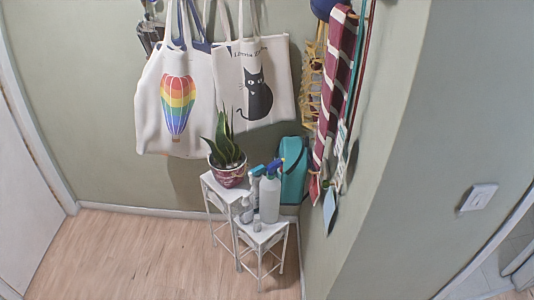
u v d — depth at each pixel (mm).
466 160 485
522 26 311
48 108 1318
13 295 998
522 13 298
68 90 1251
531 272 1077
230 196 1182
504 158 480
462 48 351
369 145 584
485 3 303
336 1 696
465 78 380
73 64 1165
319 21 929
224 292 1383
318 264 1054
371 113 574
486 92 391
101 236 1630
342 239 751
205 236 1700
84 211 1794
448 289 887
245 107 1181
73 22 1038
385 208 570
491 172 505
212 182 1252
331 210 826
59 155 1531
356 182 664
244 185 1240
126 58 1157
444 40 347
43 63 1152
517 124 426
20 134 1292
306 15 1041
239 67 1088
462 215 596
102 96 1275
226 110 1153
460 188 535
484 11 310
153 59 1003
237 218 1203
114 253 1534
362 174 622
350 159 722
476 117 423
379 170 523
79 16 1024
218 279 1450
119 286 1350
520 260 1152
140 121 1101
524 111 406
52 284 1271
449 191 540
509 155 475
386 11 469
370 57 572
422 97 407
